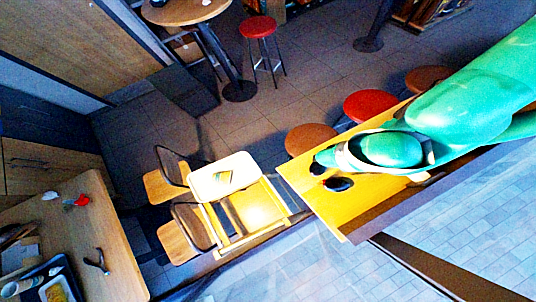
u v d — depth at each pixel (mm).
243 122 1972
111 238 901
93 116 2223
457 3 2045
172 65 1862
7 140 1268
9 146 1251
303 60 2262
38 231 957
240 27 1476
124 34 1662
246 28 1456
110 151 2000
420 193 460
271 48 2416
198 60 2296
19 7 1247
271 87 2135
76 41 1545
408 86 1092
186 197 1691
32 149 1362
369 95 1067
